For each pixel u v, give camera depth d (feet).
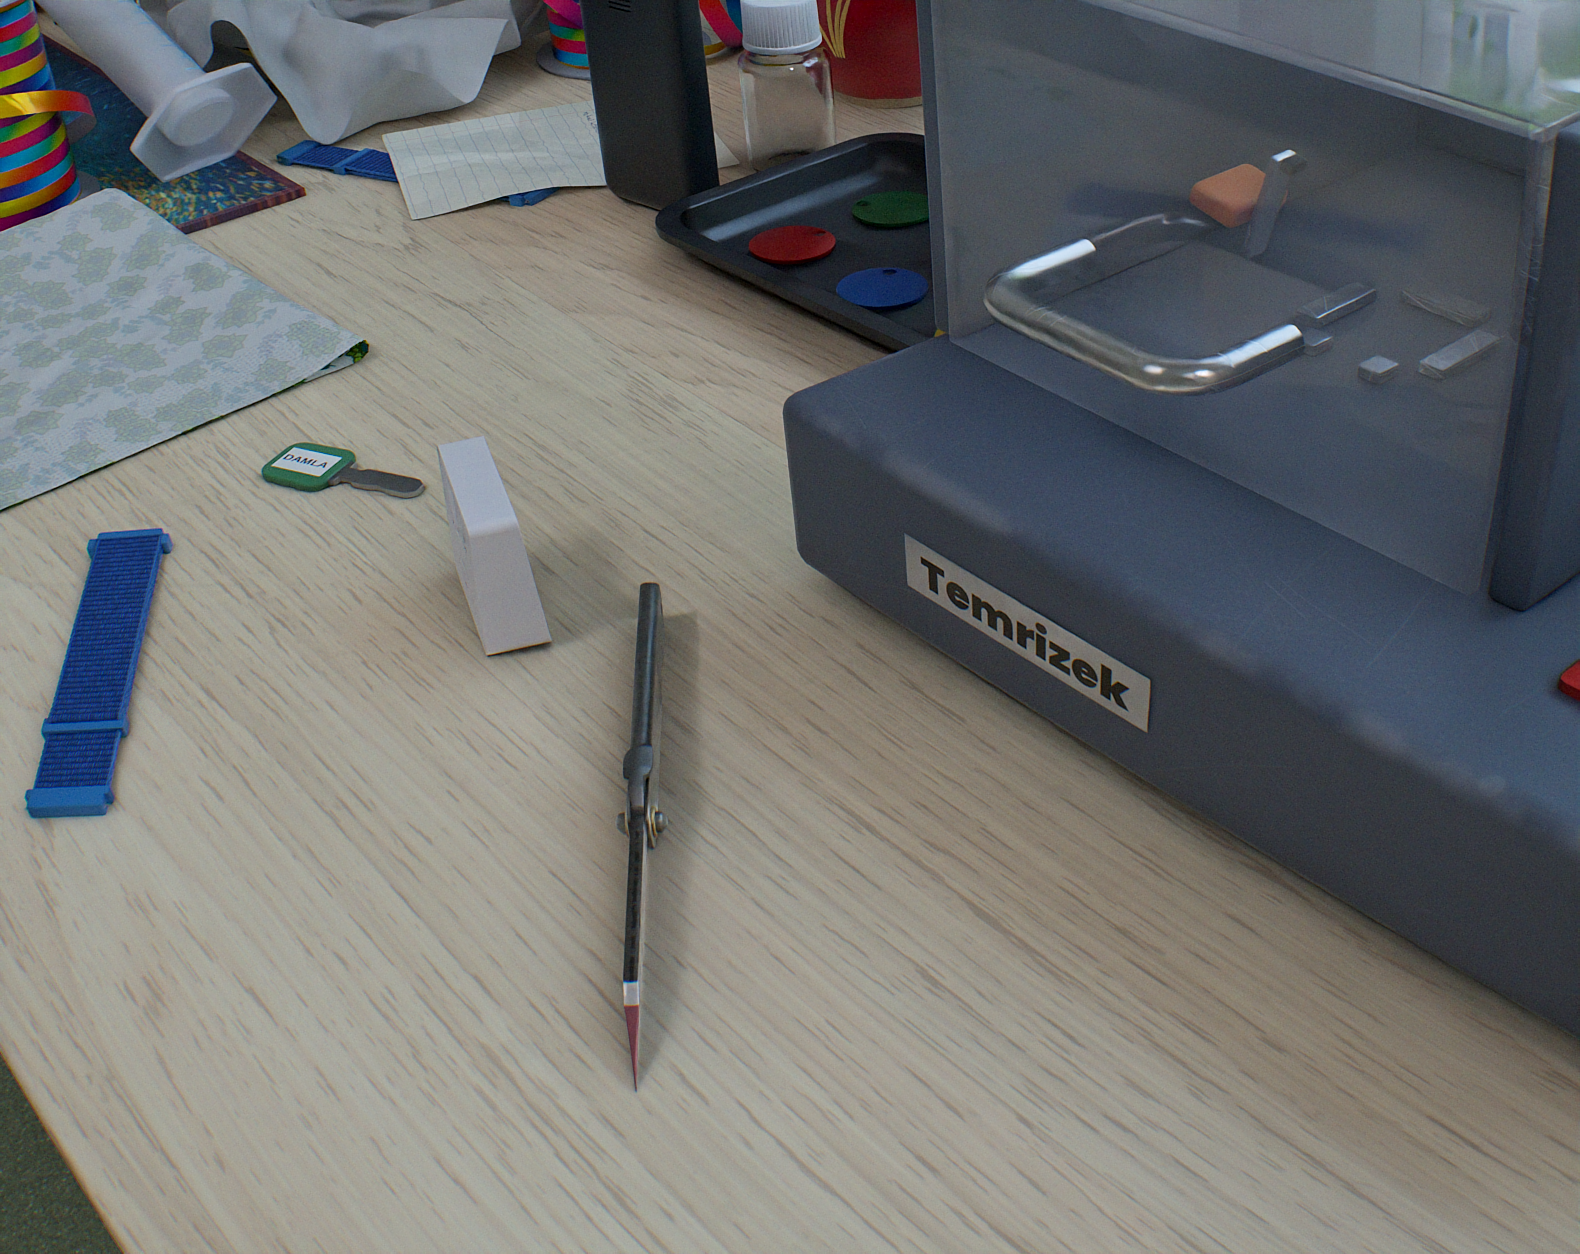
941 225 1.598
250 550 1.771
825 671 1.555
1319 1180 1.002
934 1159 1.055
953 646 1.488
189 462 1.930
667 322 2.163
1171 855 1.308
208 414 2.011
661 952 1.254
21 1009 1.196
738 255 2.187
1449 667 1.166
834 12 2.576
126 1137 1.083
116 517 1.834
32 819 1.401
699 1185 1.046
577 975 1.235
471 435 1.955
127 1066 1.147
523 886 1.325
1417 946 1.187
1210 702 1.241
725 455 1.890
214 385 2.067
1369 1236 0.952
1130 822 1.347
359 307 2.247
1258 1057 1.110
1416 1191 0.981
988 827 1.357
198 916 1.297
